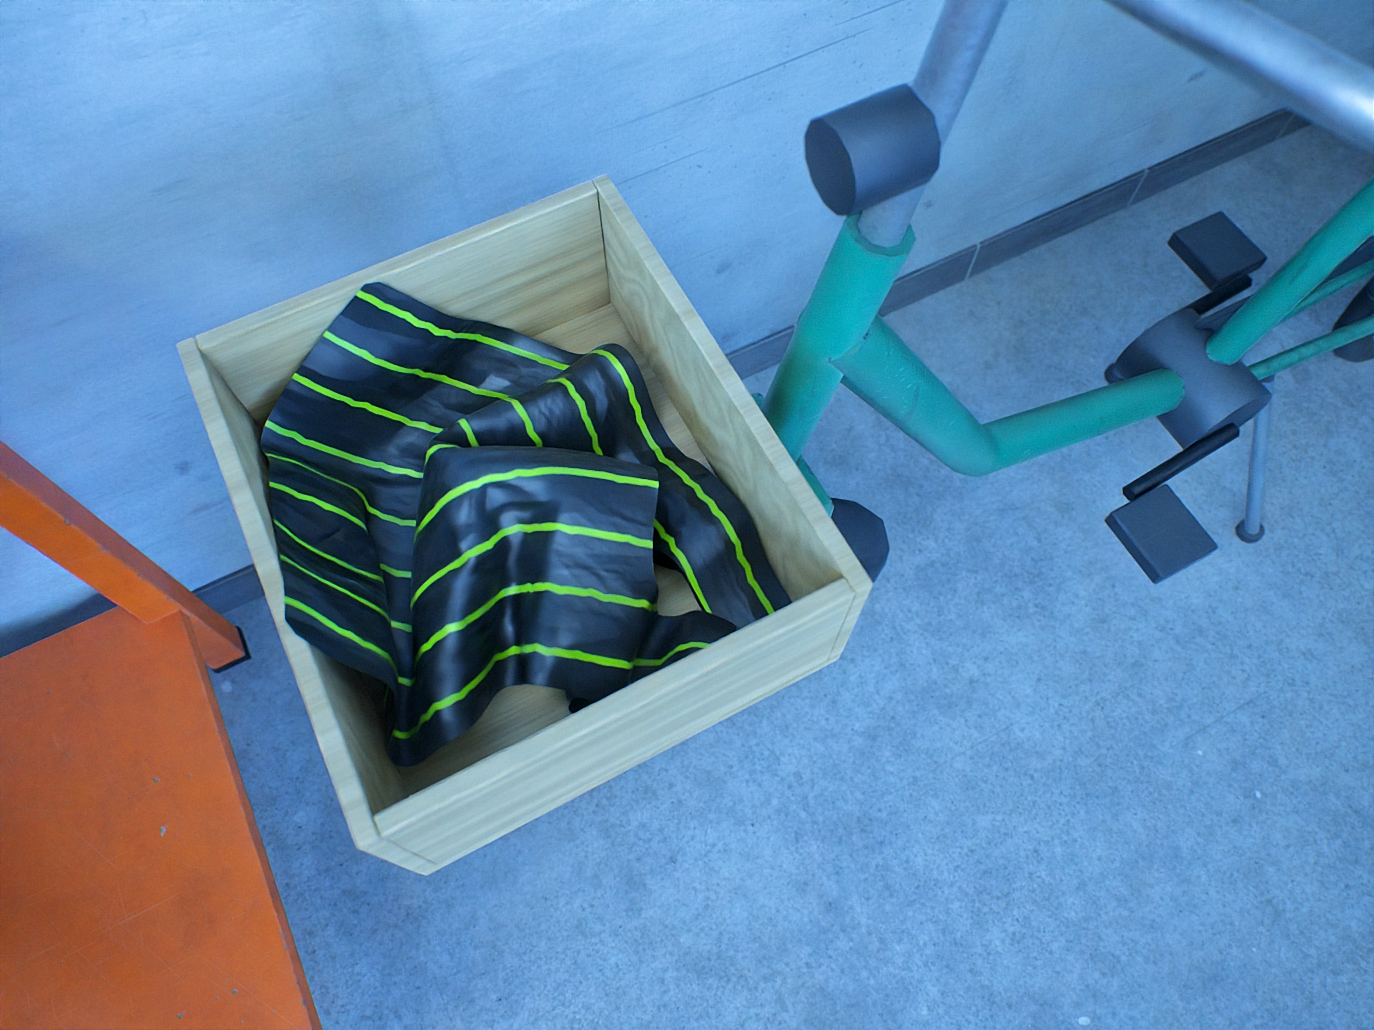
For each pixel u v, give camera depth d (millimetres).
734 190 1167
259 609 1390
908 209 549
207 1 710
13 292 827
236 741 1310
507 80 888
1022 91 1280
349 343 666
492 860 1242
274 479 624
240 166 832
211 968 1009
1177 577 1400
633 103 981
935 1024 1160
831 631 592
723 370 609
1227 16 361
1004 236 1568
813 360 647
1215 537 1427
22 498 906
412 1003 1173
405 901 1222
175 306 919
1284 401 1525
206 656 1299
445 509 616
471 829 570
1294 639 1360
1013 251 1626
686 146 1067
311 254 945
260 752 1303
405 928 1209
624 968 1188
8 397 913
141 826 1071
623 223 660
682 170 1096
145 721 1120
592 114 968
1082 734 1305
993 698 1327
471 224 1011
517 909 1217
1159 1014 1162
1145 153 1580
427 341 691
